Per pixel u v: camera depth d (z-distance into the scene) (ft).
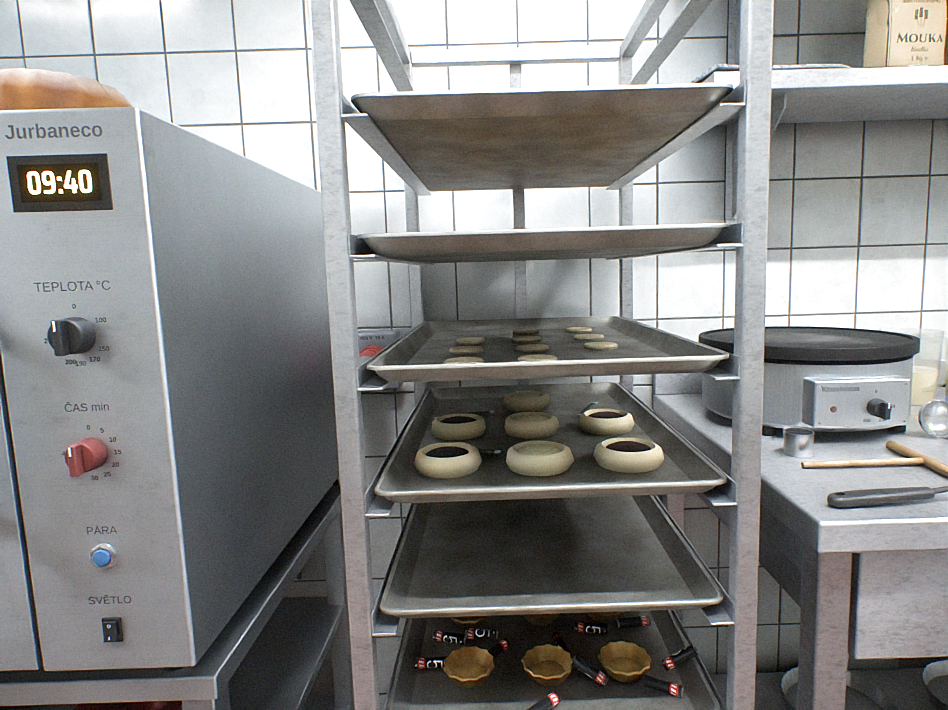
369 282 4.322
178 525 2.081
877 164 4.240
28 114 1.902
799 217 4.284
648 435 2.992
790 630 4.689
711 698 2.341
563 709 2.394
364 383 2.158
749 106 1.947
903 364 3.124
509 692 2.499
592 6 4.094
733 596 2.189
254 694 3.413
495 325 3.995
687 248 2.322
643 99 2.004
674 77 4.156
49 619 2.119
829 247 4.317
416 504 3.209
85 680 2.298
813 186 4.257
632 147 2.628
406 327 4.370
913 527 2.160
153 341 1.996
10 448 2.054
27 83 2.547
